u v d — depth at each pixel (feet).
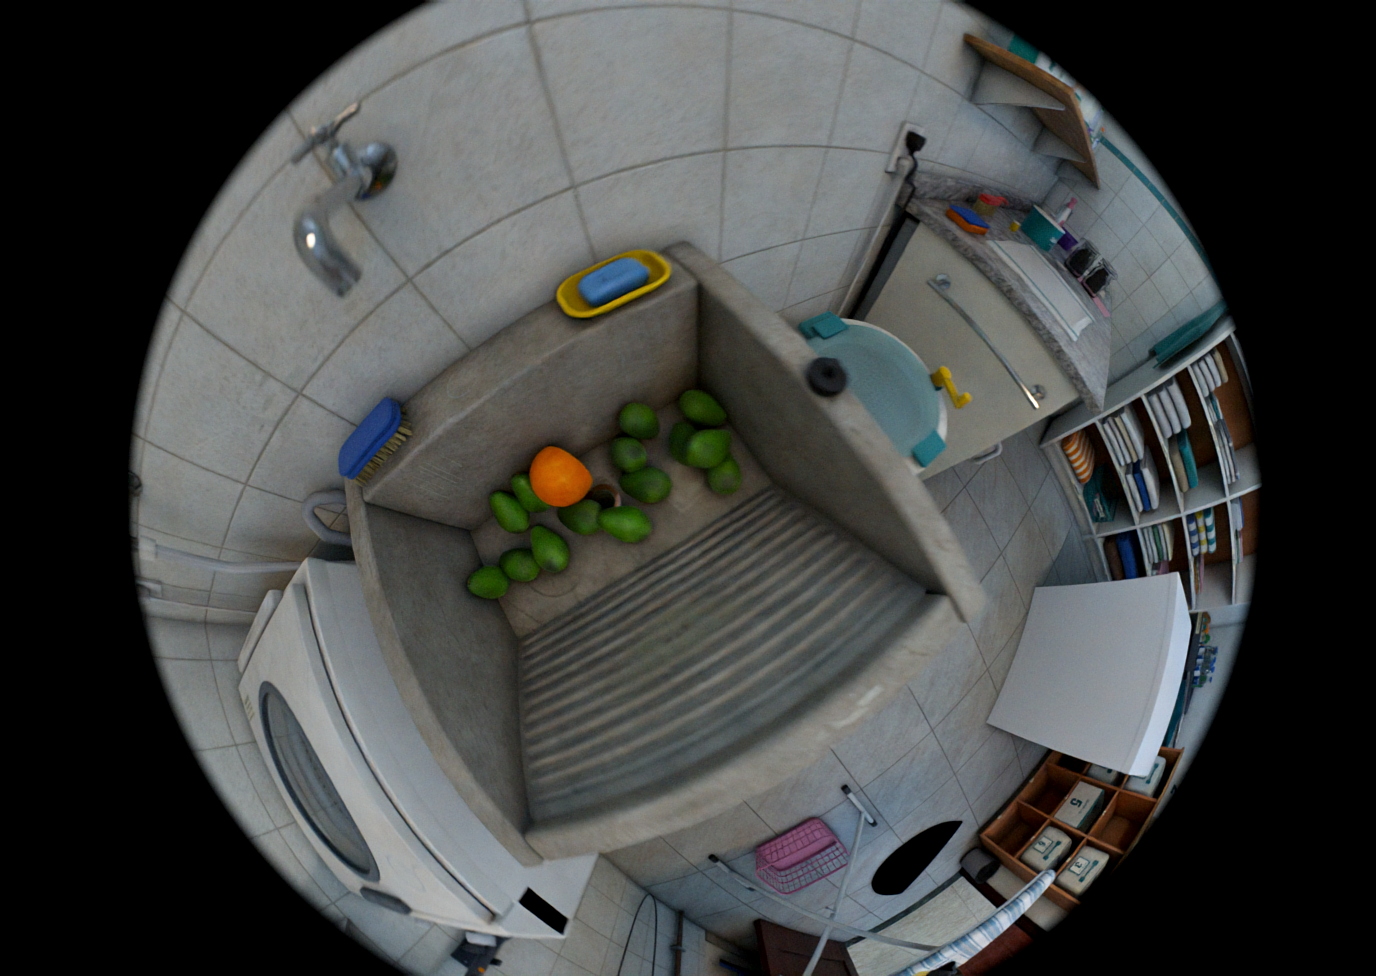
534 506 1.575
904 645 0.766
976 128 0.660
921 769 2.759
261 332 0.290
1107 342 1.114
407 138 0.248
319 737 0.420
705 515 1.705
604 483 1.758
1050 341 1.063
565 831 0.612
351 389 0.766
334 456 0.887
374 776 0.478
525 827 0.647
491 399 1.028
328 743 0.422
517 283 0.961
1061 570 3.368
